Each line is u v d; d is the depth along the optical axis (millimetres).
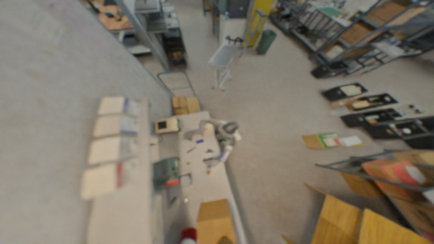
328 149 1814
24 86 370
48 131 395
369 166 1262
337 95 2081
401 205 1136
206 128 1067
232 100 2251
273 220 1417
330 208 1162
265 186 1583
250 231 1370
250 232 1366
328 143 1535
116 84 786
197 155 957
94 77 632
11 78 348
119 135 502
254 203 1495
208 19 3736
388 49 1872
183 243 644
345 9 2280
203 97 2285
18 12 404
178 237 726
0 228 270
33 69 402
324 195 1535
